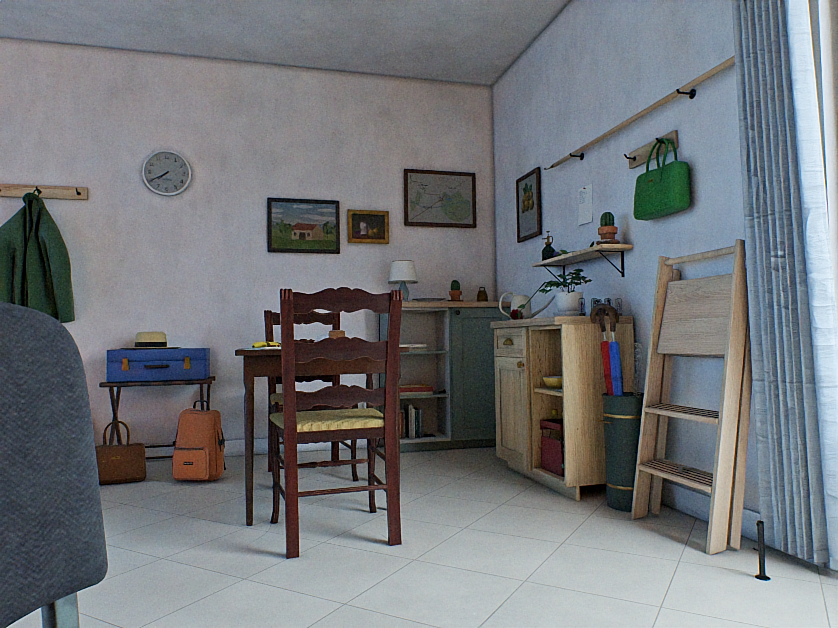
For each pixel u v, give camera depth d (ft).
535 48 13.168
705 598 5.792
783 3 6.589
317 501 9.527
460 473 11.358
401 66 14.356
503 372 11.493
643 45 9.528
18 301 12.169
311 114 14.330
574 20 11.568
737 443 7.115
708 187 8.178
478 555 7.038
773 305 6.863
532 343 10.453
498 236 15.192
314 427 7.362
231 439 13.524
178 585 6.301
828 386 6.249
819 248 6.322
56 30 12.470
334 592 6.064
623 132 10.051
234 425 13.554
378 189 14.664
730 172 7.800
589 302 11.086
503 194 14.880
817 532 6.384
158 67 13.496
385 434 7.611
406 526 8.177
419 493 9.925
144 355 11.812
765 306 6.929
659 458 8.468
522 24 12.522
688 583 6.149
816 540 6.379
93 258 12.974
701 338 7.722
